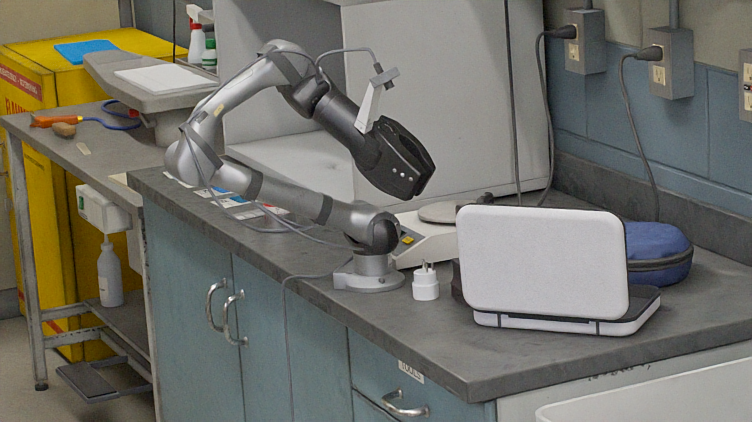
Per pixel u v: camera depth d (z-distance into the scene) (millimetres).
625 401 2898
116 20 6262
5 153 6089
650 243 3202
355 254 3318
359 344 3279
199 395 4140
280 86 3199
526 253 2981
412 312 3180
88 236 5683
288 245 3613
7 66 5883
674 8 3382
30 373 5768
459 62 3728
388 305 3224
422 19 3677
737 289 3186
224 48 4270
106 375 5707
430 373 2958
